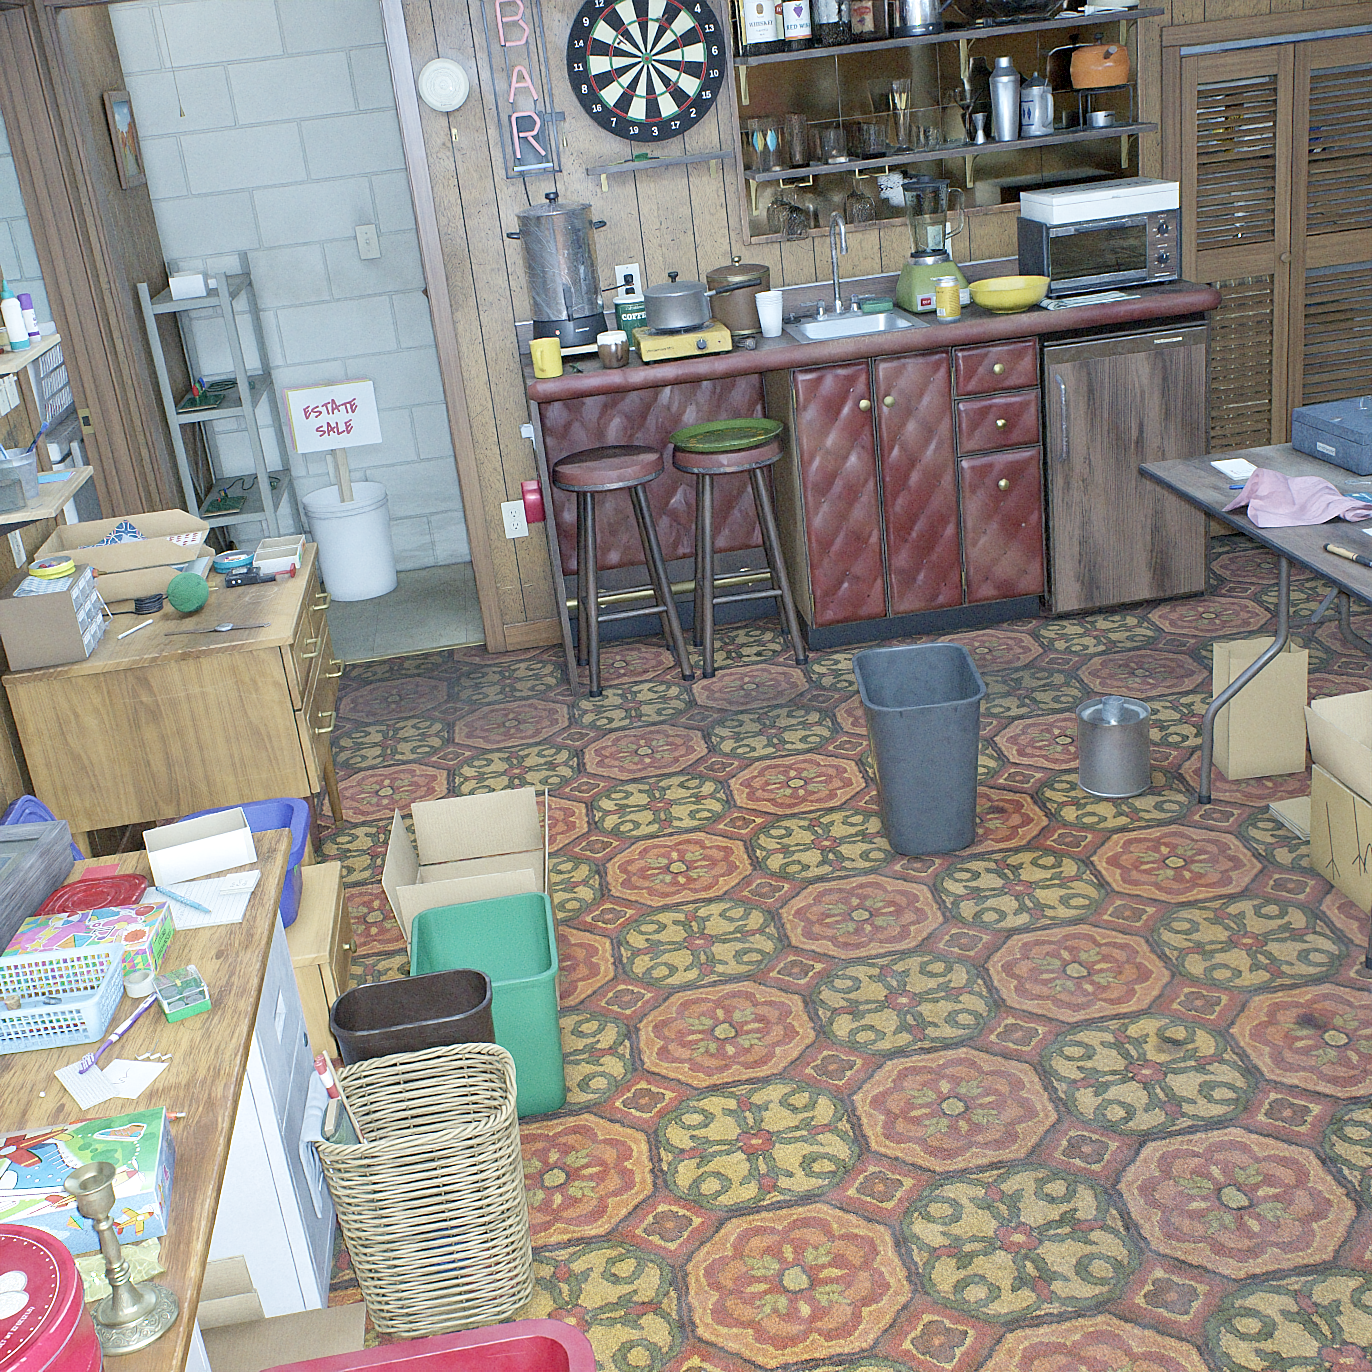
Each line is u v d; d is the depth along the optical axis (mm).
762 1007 3170
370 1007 2629
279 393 5919
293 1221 2425
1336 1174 2555
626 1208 2666
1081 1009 3045
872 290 4989
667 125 4724
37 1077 2018
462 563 6220
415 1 4559
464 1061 2503
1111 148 4952
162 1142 1772
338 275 5805
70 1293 1428
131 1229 1699
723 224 4881
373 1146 2293
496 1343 1777
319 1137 2316
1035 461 4731
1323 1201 2502
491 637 5218
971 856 3638
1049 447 4718
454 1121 2535
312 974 3103
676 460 4697
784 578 4771
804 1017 3122
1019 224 4862
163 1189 1735
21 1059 2060
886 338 4516
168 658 3291
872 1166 2696
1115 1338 2295
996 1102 2816
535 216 4536
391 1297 2414
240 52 5514
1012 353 4609
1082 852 3599
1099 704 3901
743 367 4484
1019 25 4551
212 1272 2267
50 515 3169
